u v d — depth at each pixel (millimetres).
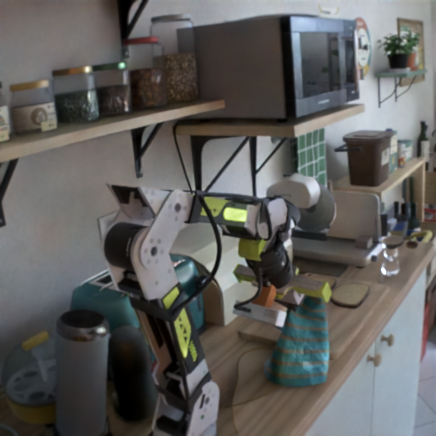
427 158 3154
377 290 1329
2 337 1079
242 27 1289
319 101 1378
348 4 2421
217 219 738
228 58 1337
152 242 641
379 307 1280
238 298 1282
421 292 1664
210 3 1552
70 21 1141
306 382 1006
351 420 1218
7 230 1070
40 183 1129
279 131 1290
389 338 1314
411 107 3446
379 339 1321
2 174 1047
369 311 1229
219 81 1372
